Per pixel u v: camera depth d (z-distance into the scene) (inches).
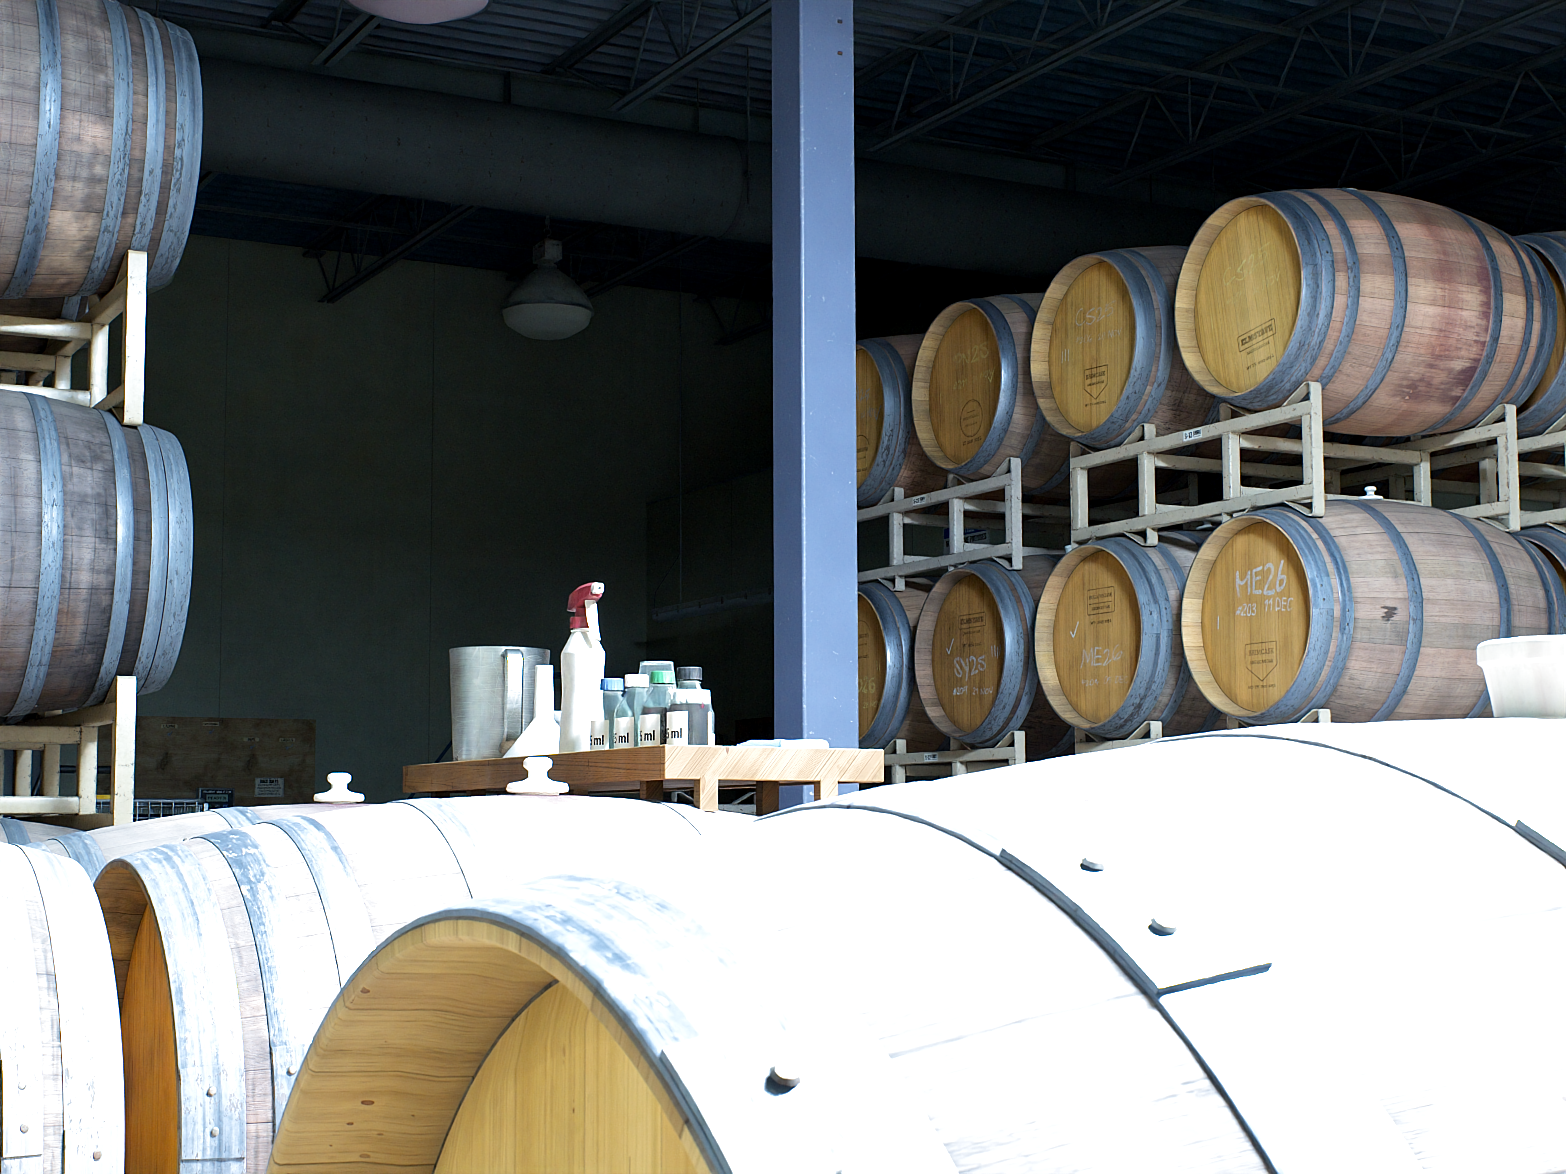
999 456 303.63
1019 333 301.28
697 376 703.97
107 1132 84.85
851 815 30.29
